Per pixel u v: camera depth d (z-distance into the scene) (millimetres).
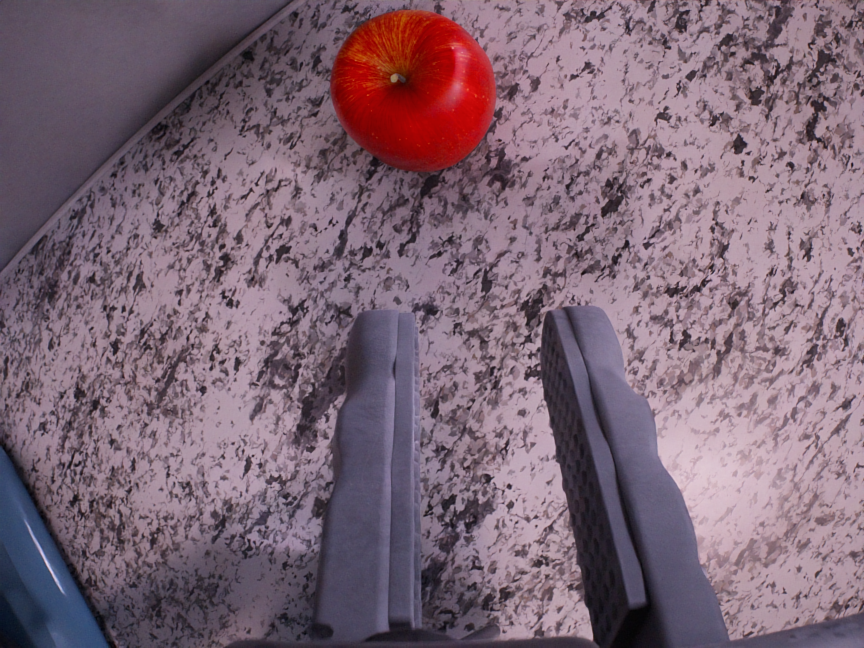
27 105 278
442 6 314
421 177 320
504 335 313
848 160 265
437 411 323
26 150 309
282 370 345
